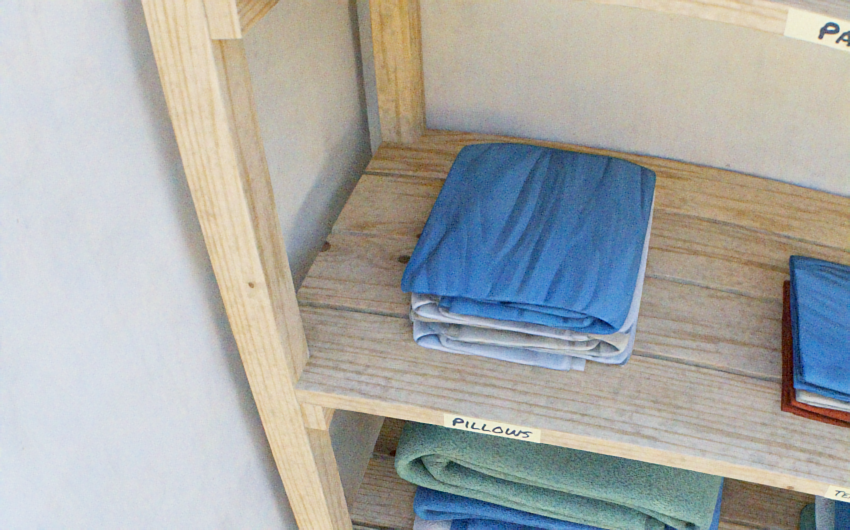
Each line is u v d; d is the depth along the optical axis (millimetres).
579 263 663
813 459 638
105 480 538
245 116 476
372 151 922
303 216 779
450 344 689
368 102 864
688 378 678
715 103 779
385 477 1065
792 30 342
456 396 666
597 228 688
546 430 651
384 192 806
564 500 854
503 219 696
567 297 644
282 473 781
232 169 487
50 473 472
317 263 750
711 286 741
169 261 559
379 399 665
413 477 881
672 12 351
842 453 641
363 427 1136
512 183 723
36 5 336
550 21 740
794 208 805
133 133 469
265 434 808
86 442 506
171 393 607
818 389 627
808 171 818
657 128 822
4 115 347
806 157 804
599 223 691
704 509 830
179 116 455
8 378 413
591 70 780
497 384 673
